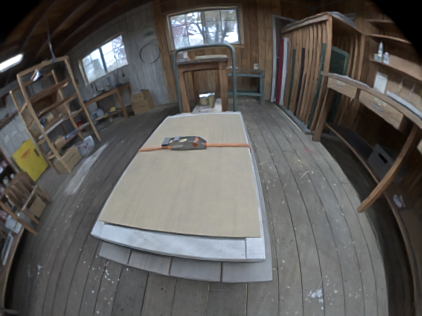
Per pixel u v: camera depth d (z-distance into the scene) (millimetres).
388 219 556
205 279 349
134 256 402
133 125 2170
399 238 402
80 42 1182
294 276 559
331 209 768
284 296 504
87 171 1405
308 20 516
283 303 482
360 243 551
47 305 376
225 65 949
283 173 1038
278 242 696
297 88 1545
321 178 965
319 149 1240
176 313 510
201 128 696
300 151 1224
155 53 1913
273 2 757
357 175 939
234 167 470
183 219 359
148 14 1128
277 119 1779
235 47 1765
